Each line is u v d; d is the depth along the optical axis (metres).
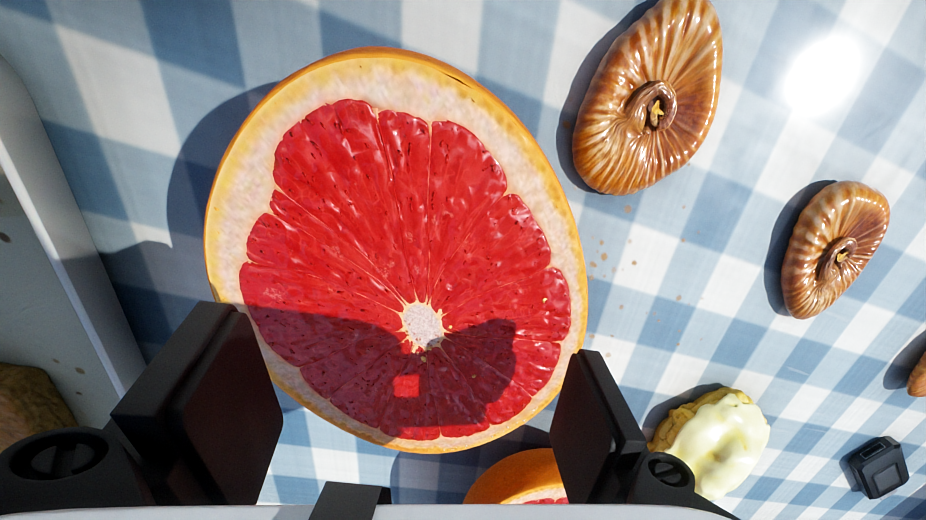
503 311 0.122
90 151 0.121
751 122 0.140
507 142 0.090
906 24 0.128
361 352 0.125
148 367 0.062
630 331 0.188
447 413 0.150
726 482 0.217
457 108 0.084
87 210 0.130
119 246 0.138
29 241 0.130
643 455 0.092
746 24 0.123
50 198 0.114
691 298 0.181
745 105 0.136
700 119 0.127
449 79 0.081
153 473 0.059
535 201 0.100
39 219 0.111
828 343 0.208
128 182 0.127
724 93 0.133
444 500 0.247
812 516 0.321
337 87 0.079
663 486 0.077
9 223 0.126
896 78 0.137
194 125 0.121
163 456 0.062
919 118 0.146
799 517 0.319
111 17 0.105
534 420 0.215
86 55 0.109
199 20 0.107
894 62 0.134
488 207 0.100
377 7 0.110
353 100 0.081
